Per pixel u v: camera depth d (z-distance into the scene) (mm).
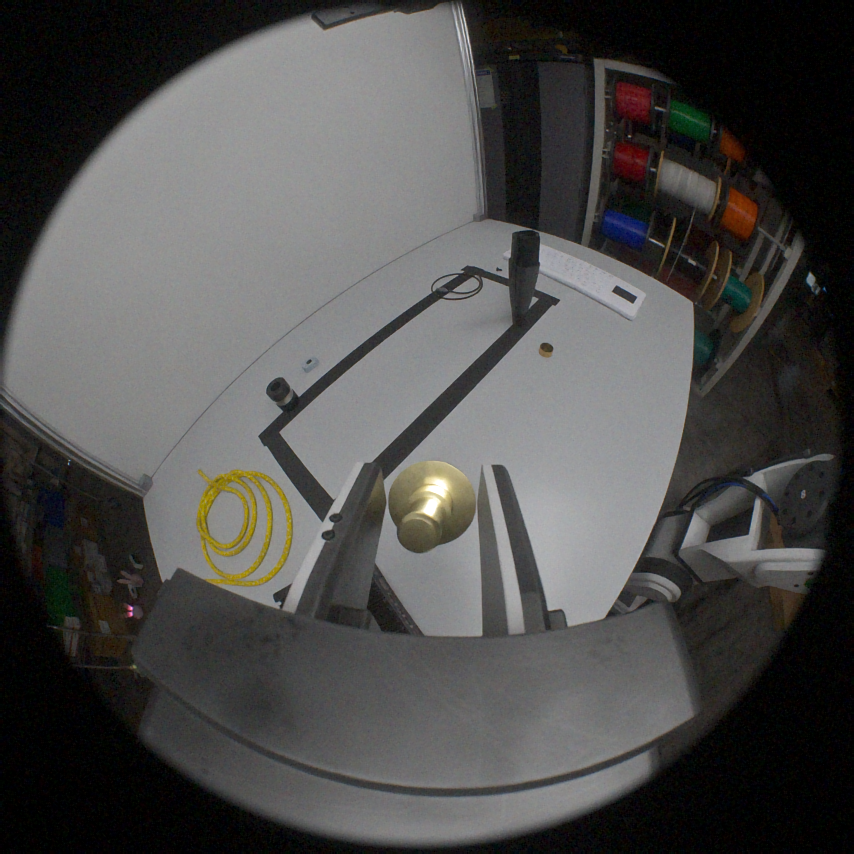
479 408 396
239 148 235
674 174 439
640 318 449
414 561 302
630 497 288
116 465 345
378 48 179
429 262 649
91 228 117
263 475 384
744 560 135
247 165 272
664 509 899
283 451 411
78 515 870
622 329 438
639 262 888
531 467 338
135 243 208
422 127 427
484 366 435
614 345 420
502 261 611
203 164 211
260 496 376
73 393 212
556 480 323
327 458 393
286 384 422
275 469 397
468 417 391
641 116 325
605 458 323
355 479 83
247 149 247
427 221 673
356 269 620
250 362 547
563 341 440
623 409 354
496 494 73
